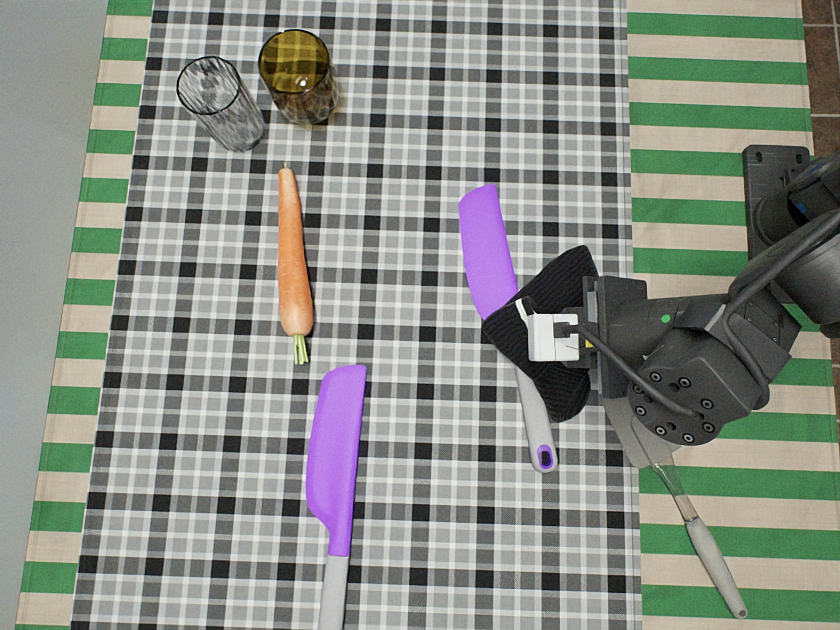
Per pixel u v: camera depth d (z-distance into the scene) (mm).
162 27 673
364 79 663
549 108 658
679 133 654
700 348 331
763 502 585
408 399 600
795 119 658
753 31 677
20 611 563
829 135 1436
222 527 577
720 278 625
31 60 554
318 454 581
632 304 448
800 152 640
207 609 564
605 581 570
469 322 614
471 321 615
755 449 594
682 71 668
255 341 610
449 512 581
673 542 578
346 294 619
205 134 650
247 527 577
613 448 593
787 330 372
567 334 398
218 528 577
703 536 562
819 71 1467
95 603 564
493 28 675
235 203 636
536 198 639
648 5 682
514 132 653
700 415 343
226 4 679
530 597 567
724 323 327
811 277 327
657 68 668
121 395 599
